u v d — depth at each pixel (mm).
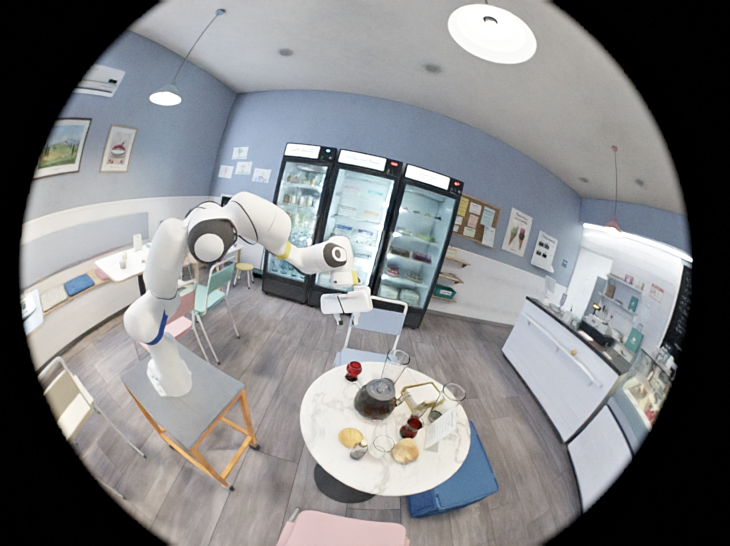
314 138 2769
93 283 847
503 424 1244
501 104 1596
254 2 481
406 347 2351
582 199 2530
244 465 710
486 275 3178
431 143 2686
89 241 890
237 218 440
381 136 2713
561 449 729
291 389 1430
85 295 735
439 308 3383
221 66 1514
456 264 3164
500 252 3059
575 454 520
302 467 826
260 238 506
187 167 2288
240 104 2580
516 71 907
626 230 1360
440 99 2094
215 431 846
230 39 975
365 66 1726
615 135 565
